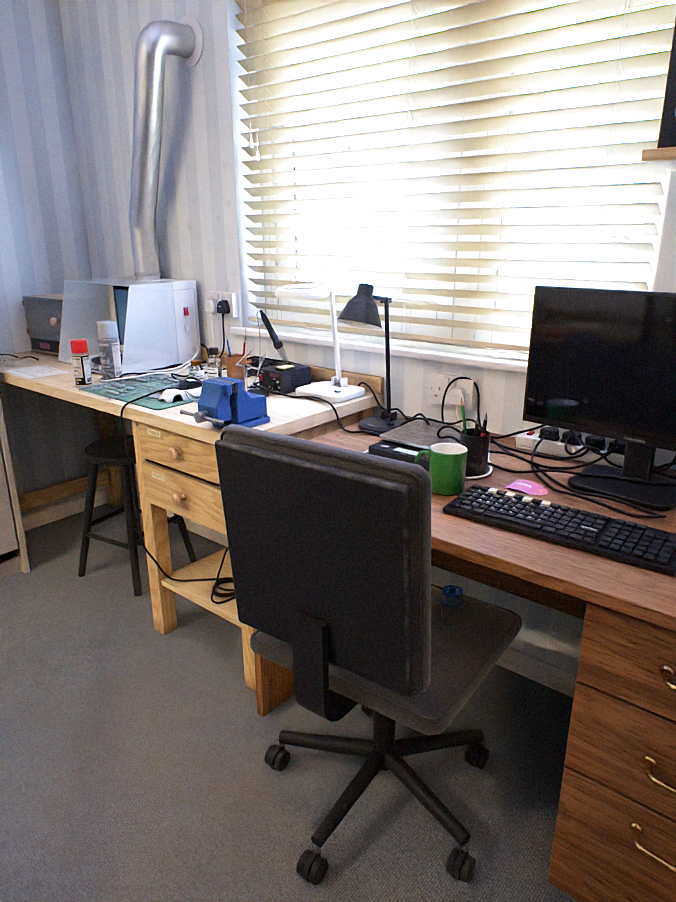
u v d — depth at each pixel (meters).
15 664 2.010
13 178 2.594
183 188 2.397
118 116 2.532
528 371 1.519
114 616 2.262
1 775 1.597
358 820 1.473
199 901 1.294
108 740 1.707
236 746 1.686
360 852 1.396
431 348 1.925
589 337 1.400
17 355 2.674
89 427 3.078
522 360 1.739
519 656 1.949
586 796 1.157
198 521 1.825
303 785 1.567
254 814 1.488
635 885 1.138
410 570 0.995
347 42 1.853
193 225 2.413
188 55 2.187
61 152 2.719
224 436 1.171
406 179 1.826
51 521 3.008
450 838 1.428
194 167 2.332
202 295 2.480
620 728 1.080
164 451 1.846
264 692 1.767
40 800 1.526
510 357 1.782
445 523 1.253
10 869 1.360
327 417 1.841
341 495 1.011
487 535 1.202
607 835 1.149
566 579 1.049
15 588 2.443
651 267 1.575
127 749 1.677
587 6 1.446
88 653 2.062
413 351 1.896
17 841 1.423
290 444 1.080
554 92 1.524
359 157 1.934
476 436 1.455
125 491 2.333
